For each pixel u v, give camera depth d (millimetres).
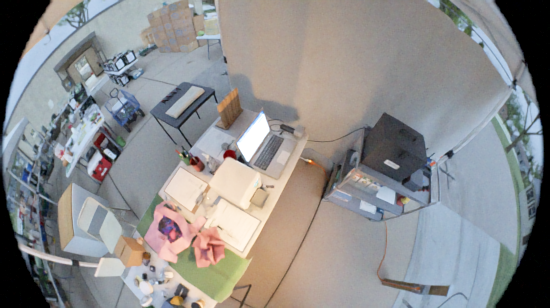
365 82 879
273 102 1517
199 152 1100
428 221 1396
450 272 823
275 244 1420
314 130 1582
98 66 4473
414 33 436
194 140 2056
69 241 451
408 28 431
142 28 4537
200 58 3472
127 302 753
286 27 827
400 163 744
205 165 1046
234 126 1225
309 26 724
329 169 1853
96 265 479
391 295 967
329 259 1321
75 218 657
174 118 1329
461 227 1182
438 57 417
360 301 1011
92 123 1347
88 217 757
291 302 1086
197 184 969
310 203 1643
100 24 2215
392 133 707
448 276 799
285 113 1537
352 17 591
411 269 1095
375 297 1003
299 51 919
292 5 666
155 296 533
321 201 1652
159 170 1804
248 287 1105
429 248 1183
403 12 368
